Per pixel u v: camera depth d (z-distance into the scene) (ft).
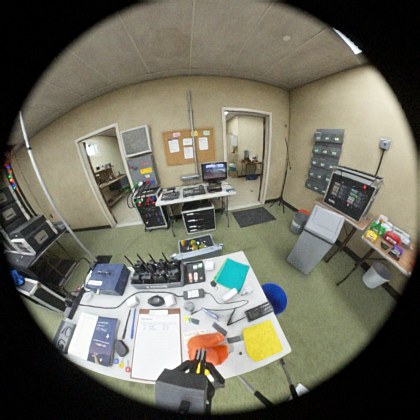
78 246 4.902
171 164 5.923
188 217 5.771
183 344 0.857
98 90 2.739
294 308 2.328
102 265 1.627
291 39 1.265
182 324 1.107
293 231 5.442
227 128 15.814
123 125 4.331
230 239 5.688
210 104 4.793
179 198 5.072
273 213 7.355
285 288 3.026
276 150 6.693
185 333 0.991
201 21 1.081
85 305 0.971
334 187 3.068
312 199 5.543
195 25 1.201
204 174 6.122
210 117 5.143
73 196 5.090
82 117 3.311
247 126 12.518
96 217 6.278
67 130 3.249
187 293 1.490
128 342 0.745
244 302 1.361
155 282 1.560
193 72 3.633
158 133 5.023
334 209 3.125
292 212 7.177
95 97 3.079
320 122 3.792
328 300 2.093
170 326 1.061
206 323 1.127
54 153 3.427
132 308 1.220
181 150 5.689
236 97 4.765
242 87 4.495
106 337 0.675
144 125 4.449
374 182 1.566
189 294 1.474
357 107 1.816
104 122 3.919
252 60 2.726
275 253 4.511
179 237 6.063
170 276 1.533
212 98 4.643
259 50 2.103
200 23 1.145
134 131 4.473
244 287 1.590
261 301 1.326
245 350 0.753
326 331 1.335
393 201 1.371
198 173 6.536
